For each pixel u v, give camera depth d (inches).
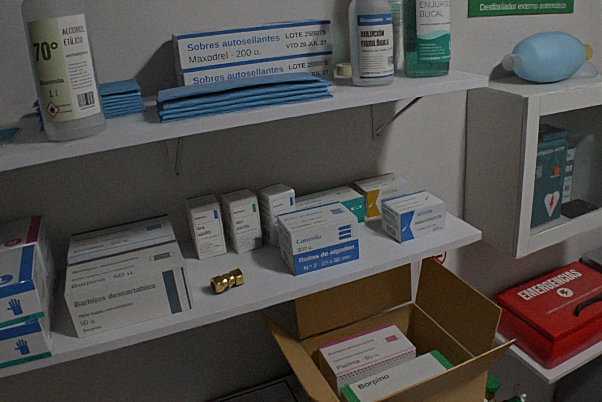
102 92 28.70
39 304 25.79
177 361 42.90
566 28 51.15
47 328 27.40
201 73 31.75
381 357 41.07
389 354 41.35
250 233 37.49
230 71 32.53
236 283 32.80
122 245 32.94
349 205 40.49
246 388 47.07
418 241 37.82
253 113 27.85
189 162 38.21
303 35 33.81
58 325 29.48
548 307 53.20
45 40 22.53
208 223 36.27
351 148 44.07
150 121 27.41
